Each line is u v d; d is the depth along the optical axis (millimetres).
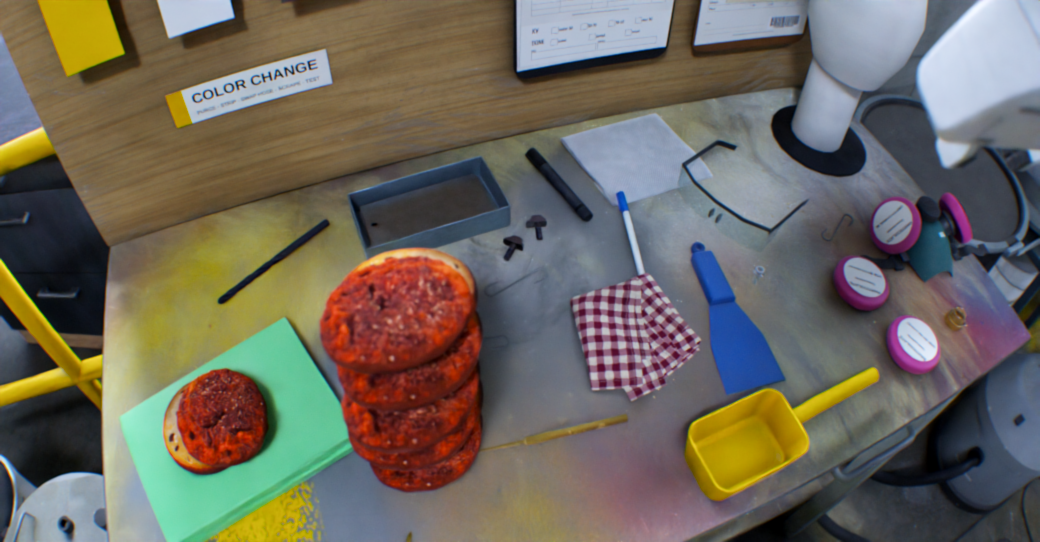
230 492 563
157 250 776
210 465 555
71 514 895
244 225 801
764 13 840
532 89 846
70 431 1542
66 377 1041
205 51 633
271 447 595
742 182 854
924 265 743
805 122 882
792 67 968
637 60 844
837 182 862
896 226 741
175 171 736
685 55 882
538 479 601
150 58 608
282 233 792
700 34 839
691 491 590
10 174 1115
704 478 564
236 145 746
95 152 662
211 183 773
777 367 671
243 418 576
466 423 515
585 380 667
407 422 466
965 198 1115
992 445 1198
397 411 473
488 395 656
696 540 1225
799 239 790
